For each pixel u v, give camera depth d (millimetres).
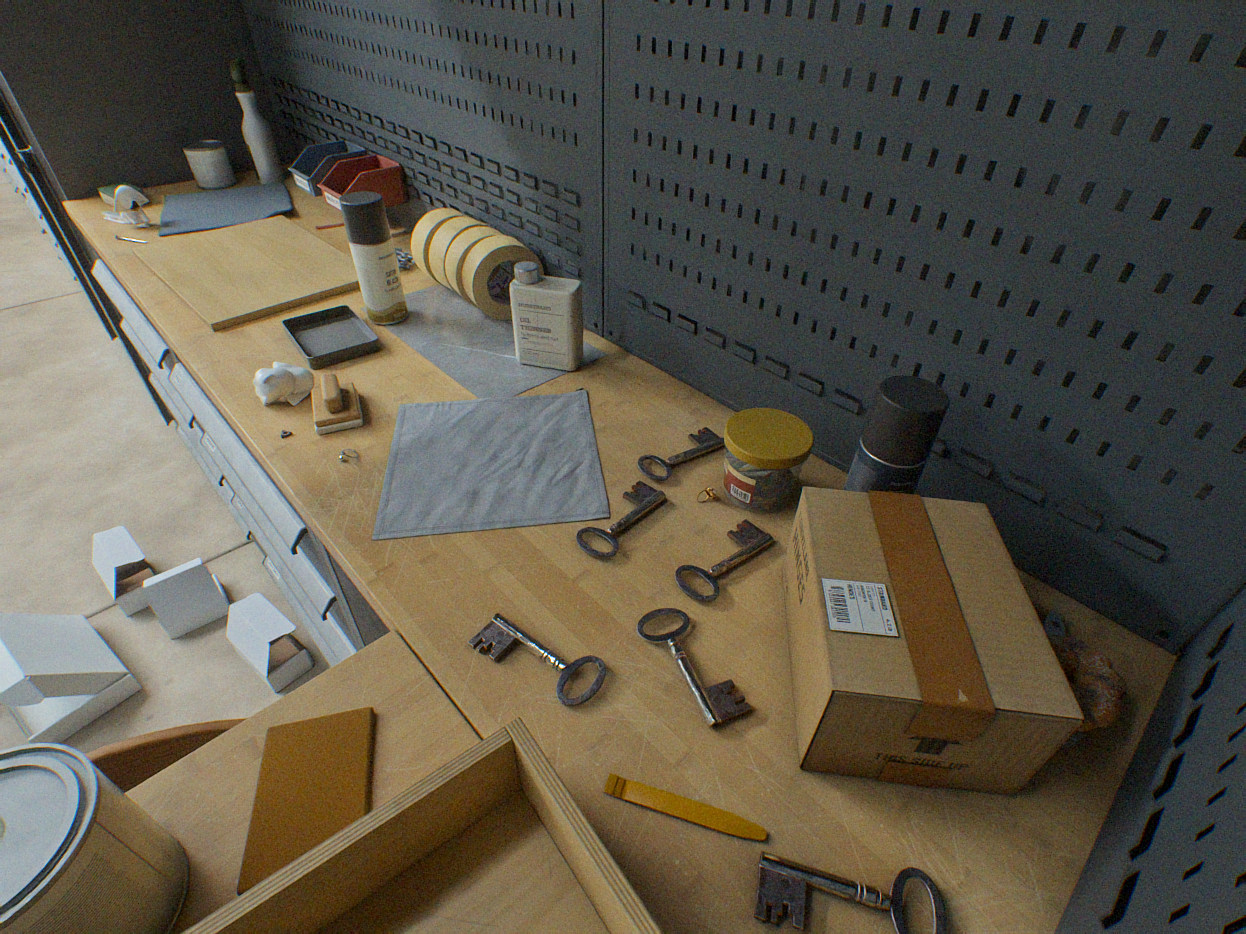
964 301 613
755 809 494
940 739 464
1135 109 467
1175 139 458
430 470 792
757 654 601
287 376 877
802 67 710
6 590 1797
